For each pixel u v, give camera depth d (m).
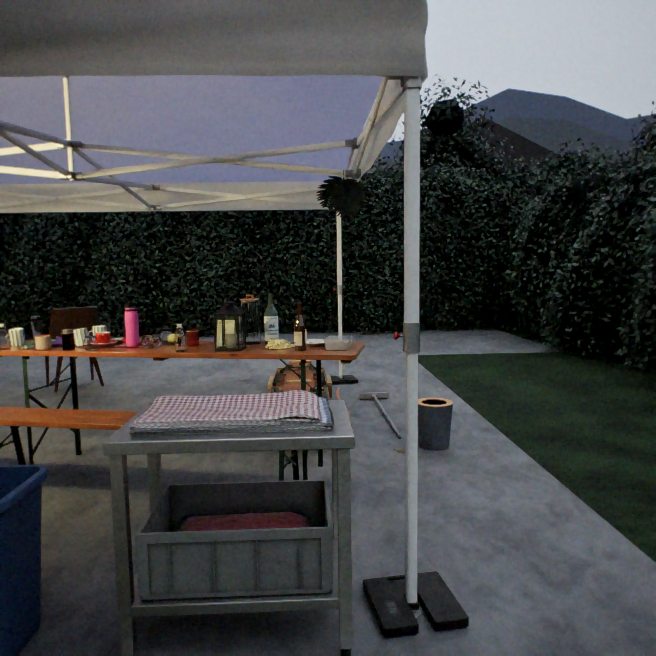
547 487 3.061
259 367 6.885
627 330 6.476
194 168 5.391
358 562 2.313
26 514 1.803
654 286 5.501
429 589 2.046
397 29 1.754
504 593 2.080
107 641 1.844
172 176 5.556
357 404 4.965
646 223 5.403
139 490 3.102
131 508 2.869
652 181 6.298
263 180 5.717
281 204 5.800
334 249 9.767
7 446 3.917
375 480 3.197
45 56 1.725
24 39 1.717
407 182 1.823
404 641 1.823
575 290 7.255
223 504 2.097
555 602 2.021
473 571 2.233
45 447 3.883
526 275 8.453
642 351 6.591
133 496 3.021
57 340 3.507
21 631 1.794
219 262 9.910
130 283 9.597
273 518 2.019
